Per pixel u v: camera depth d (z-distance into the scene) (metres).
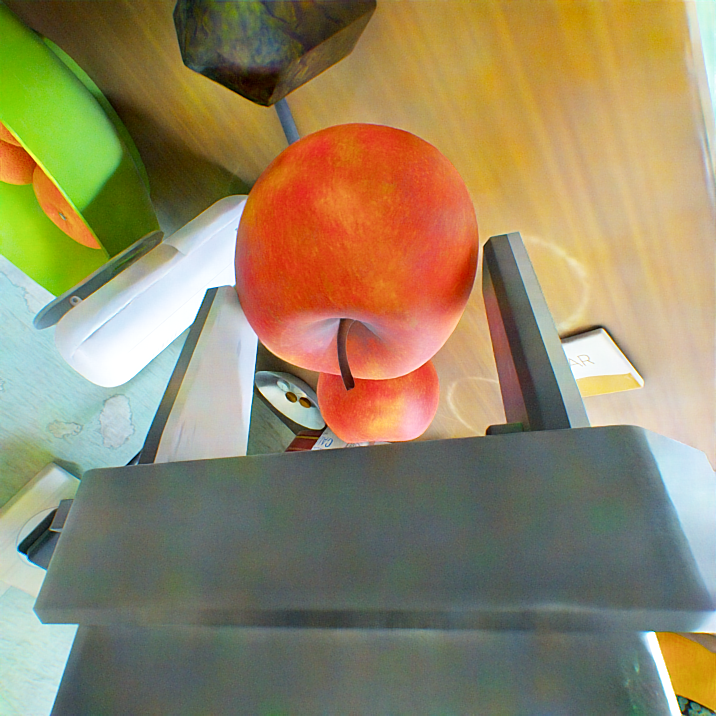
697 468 0.059
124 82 0.221
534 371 0.075
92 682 0.057
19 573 0.325
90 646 0.059
